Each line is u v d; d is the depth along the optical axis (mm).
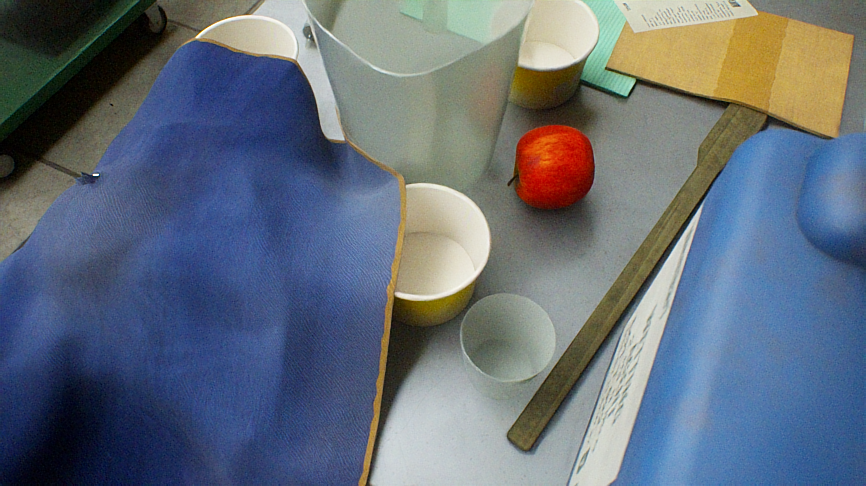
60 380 439
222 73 516
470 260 485
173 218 451
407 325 465
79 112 1777
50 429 436
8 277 477
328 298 415
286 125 489
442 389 439
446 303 431
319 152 505
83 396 451
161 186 462
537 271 488
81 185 462
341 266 421
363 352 419
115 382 453
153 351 437
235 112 489
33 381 434
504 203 522
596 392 437
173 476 470
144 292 437
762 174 255
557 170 464
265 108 494
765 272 230
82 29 1743
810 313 221
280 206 437
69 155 1694
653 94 586
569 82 551
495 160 547
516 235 506
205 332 438
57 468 446
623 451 241
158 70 1863
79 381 446
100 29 1743
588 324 456
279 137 478
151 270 435
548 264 491
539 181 470
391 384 442
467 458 414
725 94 572
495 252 498
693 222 306
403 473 410
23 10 1760
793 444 198
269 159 461
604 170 540
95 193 453
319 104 584
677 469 195
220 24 552
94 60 1888
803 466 194
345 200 457
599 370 445
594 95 586
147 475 472
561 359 442
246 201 432
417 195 463
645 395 246
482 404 433
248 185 436
